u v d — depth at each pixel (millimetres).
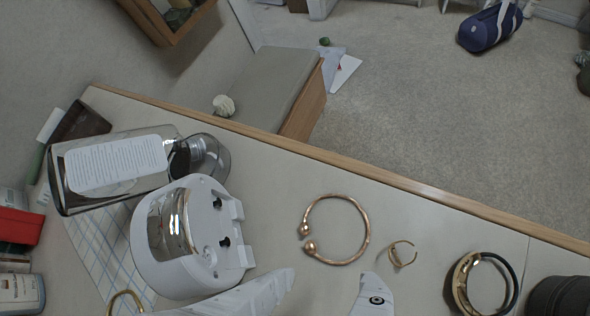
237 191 230
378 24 1561
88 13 436
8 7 270
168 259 114
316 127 1301
